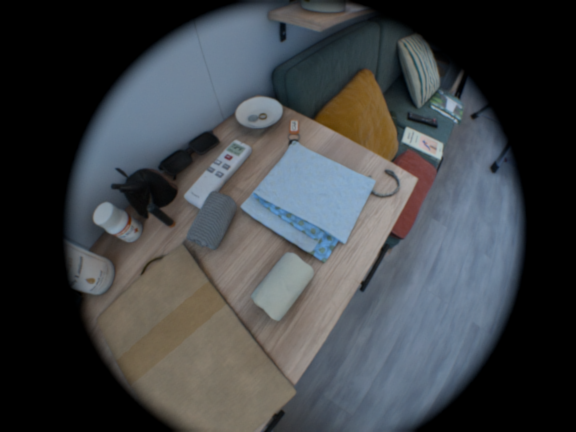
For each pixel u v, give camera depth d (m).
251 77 0.456
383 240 0.356
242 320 0.305
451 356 0.954
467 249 1.186
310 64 0.492
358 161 0.423
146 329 0.288
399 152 0.879
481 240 1.210
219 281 0.327
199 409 0.251
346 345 0.991
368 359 0.964
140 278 0.315
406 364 0.950
